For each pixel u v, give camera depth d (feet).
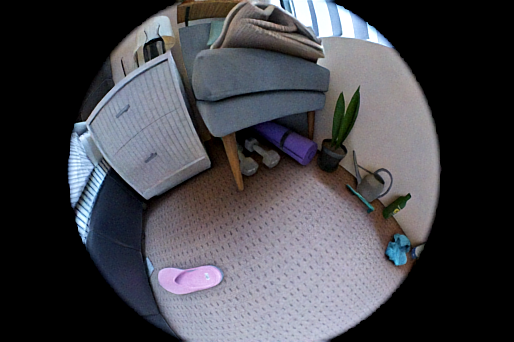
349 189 1.109
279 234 0.923
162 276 0.391
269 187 1.339
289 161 1.629
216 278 0.562
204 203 1.257
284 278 0.594
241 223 1.049
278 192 1.272
